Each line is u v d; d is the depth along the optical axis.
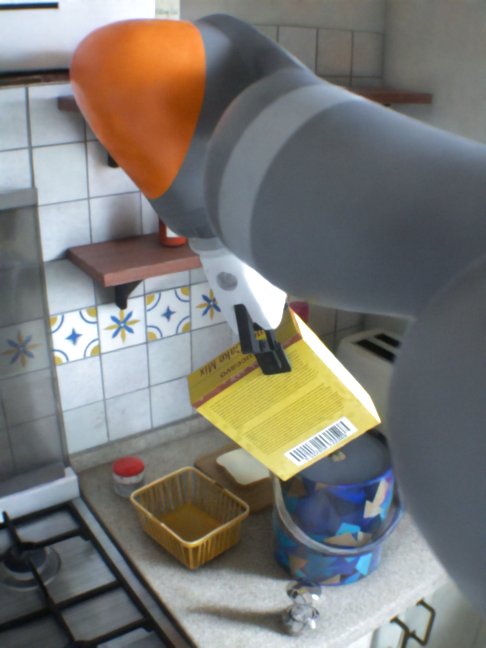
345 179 0.346
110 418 1.284
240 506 1.080
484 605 0.279
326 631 0.917
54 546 1.088
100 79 0.471
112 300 1.197
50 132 1.018
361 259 0.358
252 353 0.662
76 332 1.175
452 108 1.258
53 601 0.919
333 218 0.349
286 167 0.358
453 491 0.243
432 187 0.339
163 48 0.474
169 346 1.309
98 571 1.039
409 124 0.359
